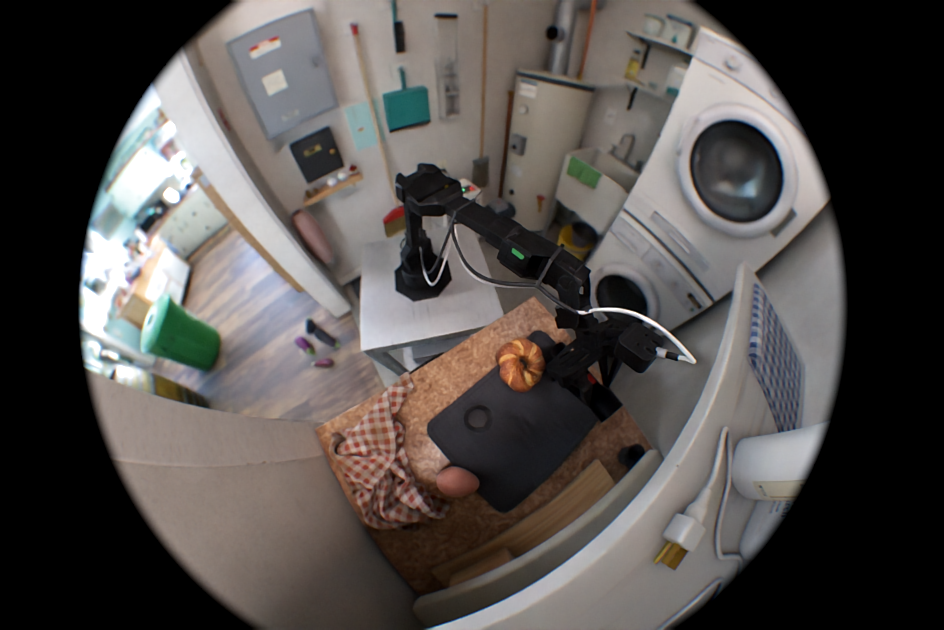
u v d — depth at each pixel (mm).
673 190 545
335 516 271
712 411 101
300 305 1583
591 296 1219
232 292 1685
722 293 519
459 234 884
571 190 1175
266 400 1202
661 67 462
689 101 291
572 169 1062
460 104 969
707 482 74
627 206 772
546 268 258
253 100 395
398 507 285
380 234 1538
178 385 853
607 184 936
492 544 277
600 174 933
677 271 691
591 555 72
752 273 173
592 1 330
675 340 153
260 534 119
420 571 251
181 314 968
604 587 53
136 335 954
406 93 789
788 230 189
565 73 787
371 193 1236
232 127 437
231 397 1176
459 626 50
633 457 338
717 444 87
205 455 119
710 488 64
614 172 1134
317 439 381
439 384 450
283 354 1380
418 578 241
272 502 178
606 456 358
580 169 1022
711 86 191
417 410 424
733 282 458
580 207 1194
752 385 101
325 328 1484
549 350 475
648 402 590
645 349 190
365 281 783
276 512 170
